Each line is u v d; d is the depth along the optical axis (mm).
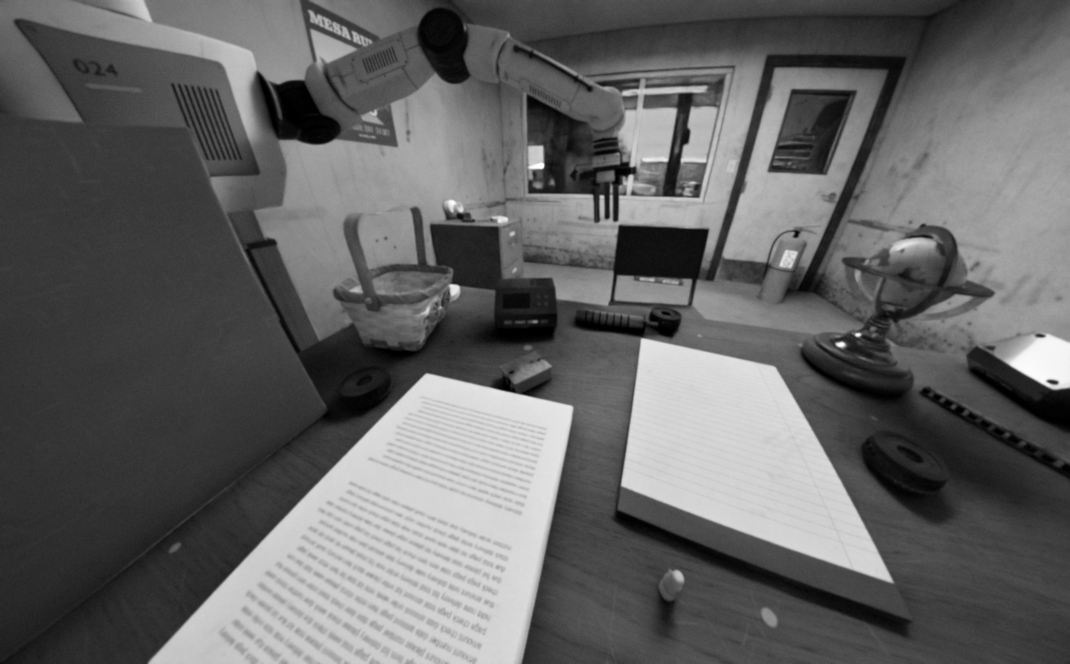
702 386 344
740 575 174
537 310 459
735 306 2239
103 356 143
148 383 165
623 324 486
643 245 1113
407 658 126
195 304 185
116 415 151
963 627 136
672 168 5524
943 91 1433
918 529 187
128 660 122
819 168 2708
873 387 326
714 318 2031
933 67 1489
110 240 139
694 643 144
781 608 155
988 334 1168
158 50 303
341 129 579
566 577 176
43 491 124
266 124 455
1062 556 162
